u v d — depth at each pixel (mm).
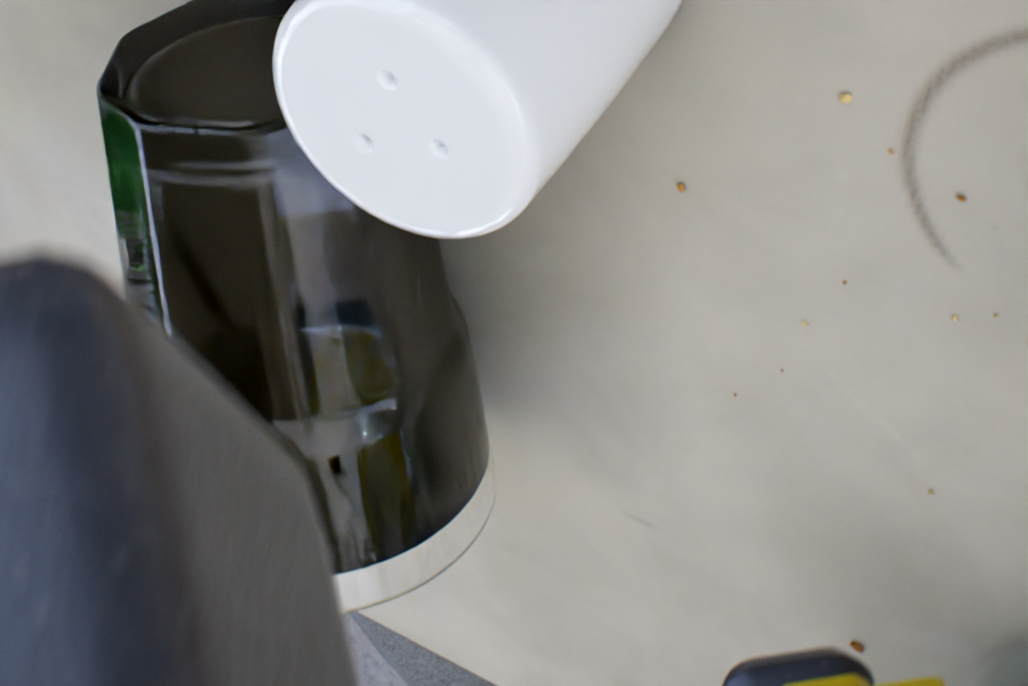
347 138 396
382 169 395
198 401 57
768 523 500
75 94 559
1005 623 474
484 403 535
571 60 381
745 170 441
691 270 467
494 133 373
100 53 543
